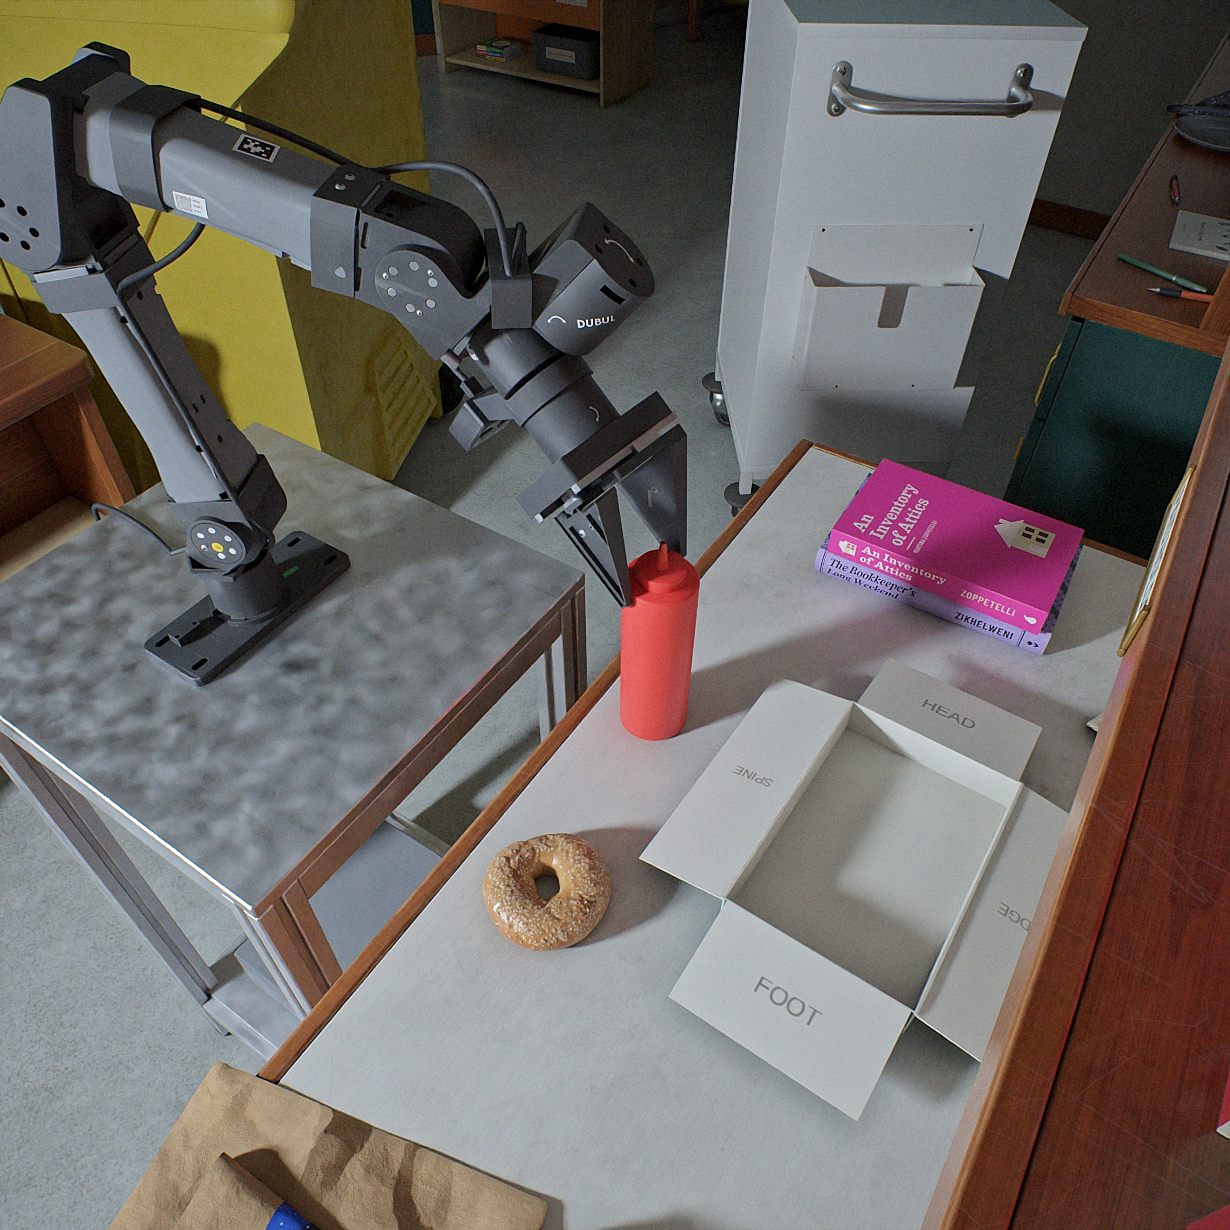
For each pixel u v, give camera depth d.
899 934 0.646
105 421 1.853
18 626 0.838
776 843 0.695
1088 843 0.245
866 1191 0.537
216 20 1.260
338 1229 0.517
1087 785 0.270
